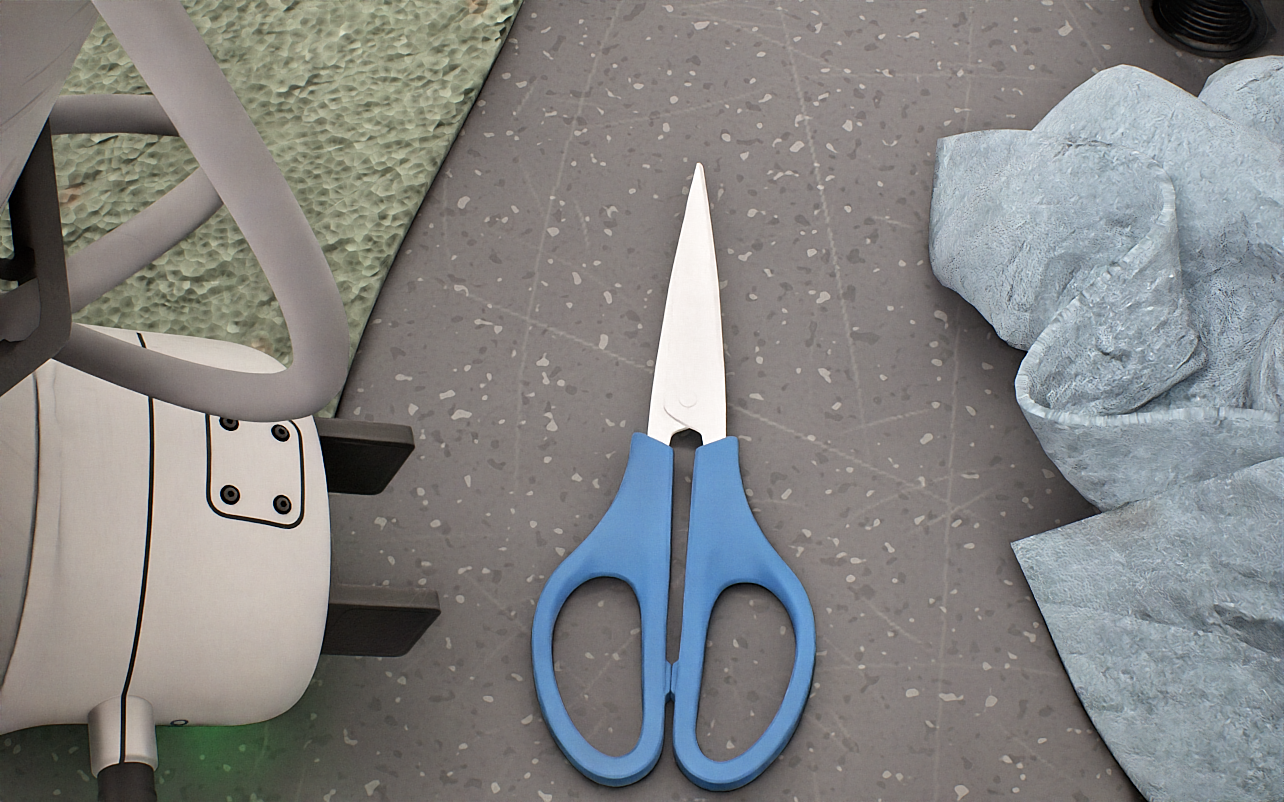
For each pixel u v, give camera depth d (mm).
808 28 552
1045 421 467
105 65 550
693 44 551
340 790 470
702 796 467
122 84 547
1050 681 477
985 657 479
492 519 496
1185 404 502
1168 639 473
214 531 412
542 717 476
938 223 511
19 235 300
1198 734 466
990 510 494
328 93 544
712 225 528
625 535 486
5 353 300
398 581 490
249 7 556
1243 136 487
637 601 487
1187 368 488
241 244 526
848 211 529
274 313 516
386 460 462
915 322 515
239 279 522
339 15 555
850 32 551
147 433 414
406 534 495
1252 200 484
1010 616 483
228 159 217
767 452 502
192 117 210
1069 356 479
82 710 408
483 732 474
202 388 319
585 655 482
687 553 484
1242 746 465
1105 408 488
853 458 501
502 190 534
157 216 323
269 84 546
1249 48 537
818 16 554
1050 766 468
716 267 518
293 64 549
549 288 522
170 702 413
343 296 518
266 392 296
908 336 514
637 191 533
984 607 484
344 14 555
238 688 416
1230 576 461
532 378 511
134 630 404
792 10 555
